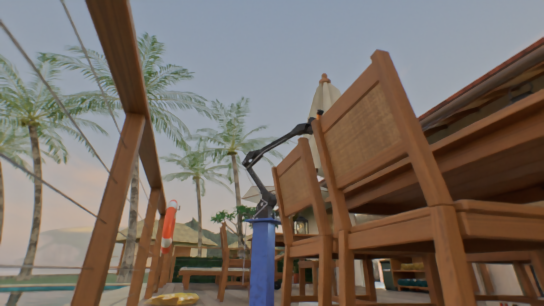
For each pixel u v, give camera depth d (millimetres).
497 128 813
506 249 839
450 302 497
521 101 722
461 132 872
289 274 1304
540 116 722
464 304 484
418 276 5372
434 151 970
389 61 707
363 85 795
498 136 812
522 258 1277
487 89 3324
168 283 7316
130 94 1143
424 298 3654
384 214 1680
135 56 942
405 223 657
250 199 7432
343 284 824
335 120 939
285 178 1403
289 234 1384
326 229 1042
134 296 2040
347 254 861
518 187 1351
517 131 767
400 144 672
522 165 1084
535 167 1101
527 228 576
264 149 2034
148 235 2229
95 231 1039
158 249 3343
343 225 898
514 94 4200
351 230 885
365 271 1439
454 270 506
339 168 936
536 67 3290
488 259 1412
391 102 675
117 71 1012
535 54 2866
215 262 8593
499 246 858
